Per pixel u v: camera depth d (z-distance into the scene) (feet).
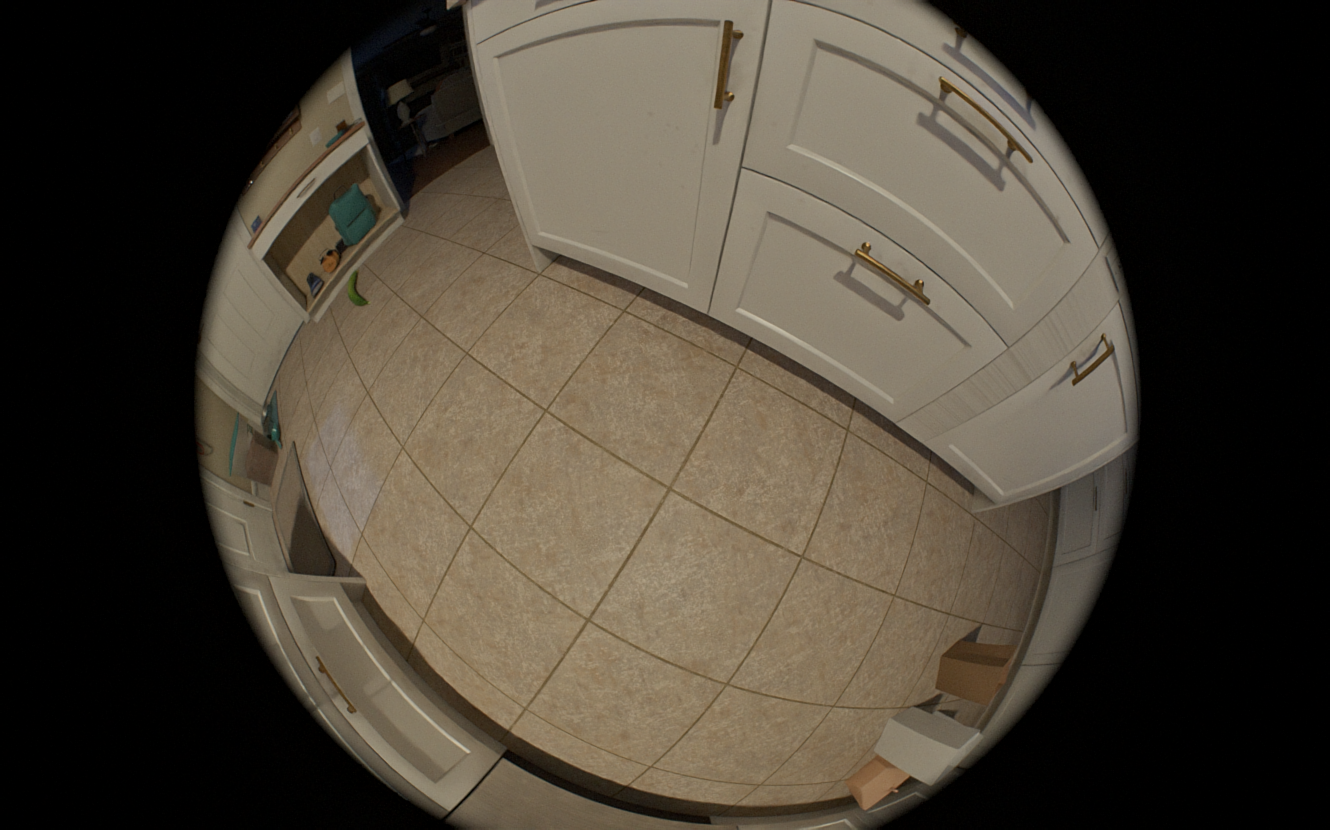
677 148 1.088
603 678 1.376
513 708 1.154
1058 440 0.639
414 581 1.482
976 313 0.811
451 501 1.795
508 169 1.577
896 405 1.633
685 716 1.255
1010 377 0.825
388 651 1.033
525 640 1.444
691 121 0.927
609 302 2.542
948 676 0.941
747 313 1.842
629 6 0.384
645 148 1.152
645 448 2.044
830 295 1.372
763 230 1.273
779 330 1.803
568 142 1.257
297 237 1.449
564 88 0.902
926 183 0.601
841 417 2.189
